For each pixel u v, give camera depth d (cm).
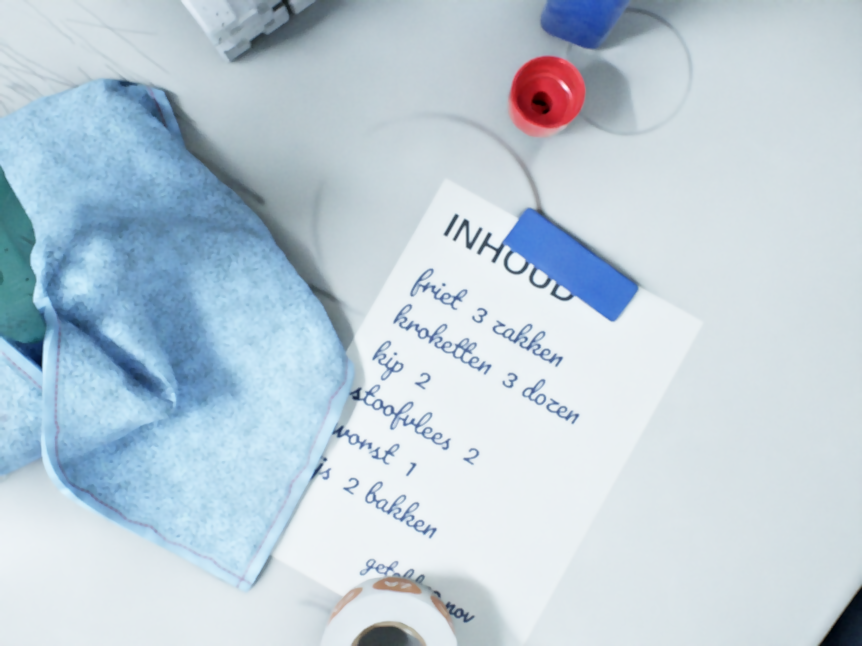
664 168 43.1
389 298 42.7
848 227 42.9
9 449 37.5
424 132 43.1
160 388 39.3
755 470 42.5
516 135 43.1
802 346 42.7
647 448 42.6
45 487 42.5
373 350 42.6
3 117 41.7
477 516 42.3
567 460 42.4
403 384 42.5
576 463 42.4
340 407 41.5
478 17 43.3
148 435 41.8
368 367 42.6
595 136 43.1
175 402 39.1
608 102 43.2
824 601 42.3
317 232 43.0
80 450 39.0
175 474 42.0
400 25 43.3
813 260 42.9
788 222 43.0
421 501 42.3
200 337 41.6
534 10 43.4
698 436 42.6
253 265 40.4
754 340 42.8
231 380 42.1
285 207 43.0
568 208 43.0
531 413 42.5
